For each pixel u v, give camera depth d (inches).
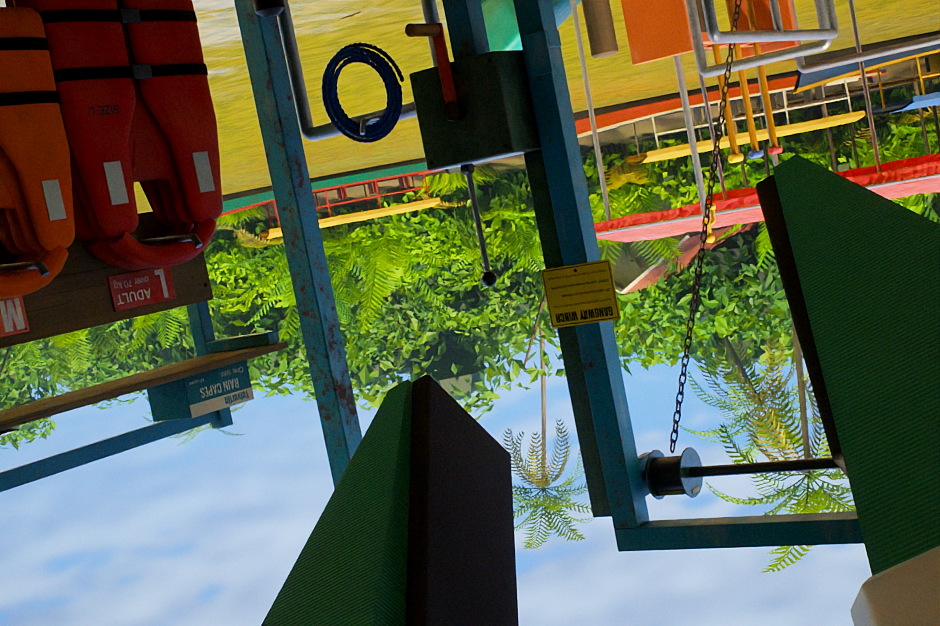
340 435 163.71
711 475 145.44
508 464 5.43
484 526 5.01
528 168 146.56
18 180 122.53
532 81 142.81
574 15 297.93
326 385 163.55
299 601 4.63
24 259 124.86
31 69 123.36
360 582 4.49
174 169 137.44
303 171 162.86
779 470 141.35
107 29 130.95
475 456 5.22
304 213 162.18
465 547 4.82
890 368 3.66
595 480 148.63
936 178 263.87
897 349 3.69
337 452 164.37
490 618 4.73
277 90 160.83
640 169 1951.13
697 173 228.42
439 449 5.01
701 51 213.06
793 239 4.34
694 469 146.35
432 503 4.78
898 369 3.64
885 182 267.71
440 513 4.79
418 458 4.92
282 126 160.83
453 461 5.05
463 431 5.24
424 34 138.90
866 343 3.79
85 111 127.71
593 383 144.96
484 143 141.86
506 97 140.21
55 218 123.57
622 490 145.28
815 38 190.13
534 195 146.73
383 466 4.91
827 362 3.83
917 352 3.64
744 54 260.45
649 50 223.98
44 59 124.62
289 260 163.32
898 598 2.94
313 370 164.20
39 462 127.61
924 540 3.18
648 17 223.14
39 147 123.12
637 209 1936.32
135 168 133.41
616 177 1929.52
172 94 136.67
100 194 128.16
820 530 134.66
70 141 126.68
